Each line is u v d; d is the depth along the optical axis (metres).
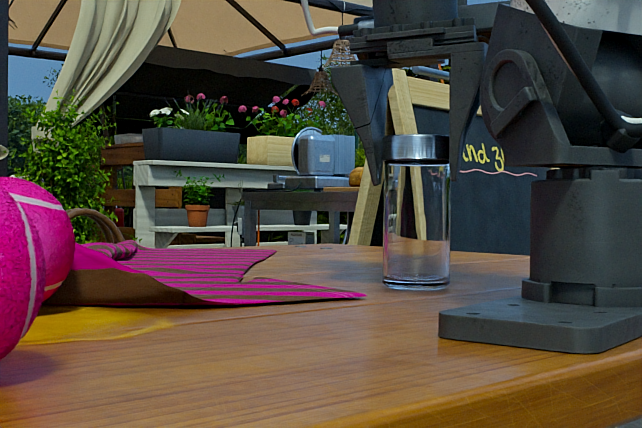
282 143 4.653
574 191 0.391
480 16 0.635
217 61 6.306
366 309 0.452
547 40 0.400
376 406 0.236
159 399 0.242
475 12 0.638
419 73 1.490
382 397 0.247
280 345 0.336
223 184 4.434
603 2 0.385
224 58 6.367
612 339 0.334
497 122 0.413
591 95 0.382
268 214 4.799
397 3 0.555
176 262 0.750
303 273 0.681
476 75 0.524
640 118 0.389
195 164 4.268
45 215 0.400
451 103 0.530
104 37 4.215
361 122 0.548
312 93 7.126
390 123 1.453
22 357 0.304
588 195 0.388
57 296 0.444
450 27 0.532
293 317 0.418
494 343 0.341
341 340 0.349
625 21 0.395
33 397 0.242
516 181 1.666
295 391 0.254
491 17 0.632
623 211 0.386
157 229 4.071
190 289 0.514
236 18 6.857
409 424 0.237
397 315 0.429
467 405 0.255
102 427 0.211
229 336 0.357
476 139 1.587
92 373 0.277
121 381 0.265
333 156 3.804
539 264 0.408
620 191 0.385
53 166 3.640
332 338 0.354
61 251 0.406
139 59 4.327
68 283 0.445
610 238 0.386
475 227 1.513
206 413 0.227
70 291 0.444
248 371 0.283
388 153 0.551
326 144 3.773
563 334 0.324
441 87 1.525
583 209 0.389
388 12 0.560
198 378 0.271
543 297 0.399
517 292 0.545
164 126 4.212
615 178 0.385
